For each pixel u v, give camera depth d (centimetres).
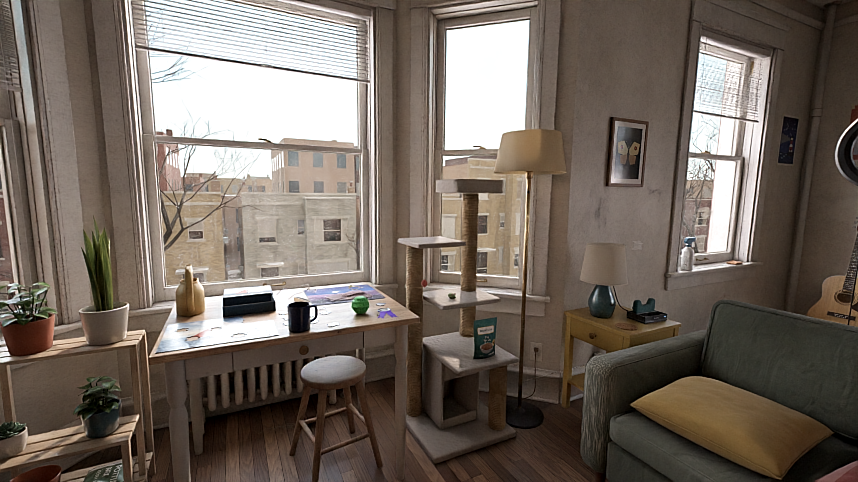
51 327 144.6
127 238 190.6
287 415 218.7
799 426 122.7
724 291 305.5
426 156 243.7
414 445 193.8
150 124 202.2
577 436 202.8
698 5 247.9
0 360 135.3
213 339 133.3
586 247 214.5
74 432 138.6
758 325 154.1
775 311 153.2
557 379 232.7
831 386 135.2
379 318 157.8
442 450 184.5
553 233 225.1
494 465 180.4
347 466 178.7
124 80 183.4
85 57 177.2
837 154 183.3
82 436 136.4
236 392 205.1
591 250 208.8
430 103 241.2
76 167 174.0
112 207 186.7
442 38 245.9
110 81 181.2
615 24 220.6
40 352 142.8
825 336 138.5
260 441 196.0
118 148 185.2
